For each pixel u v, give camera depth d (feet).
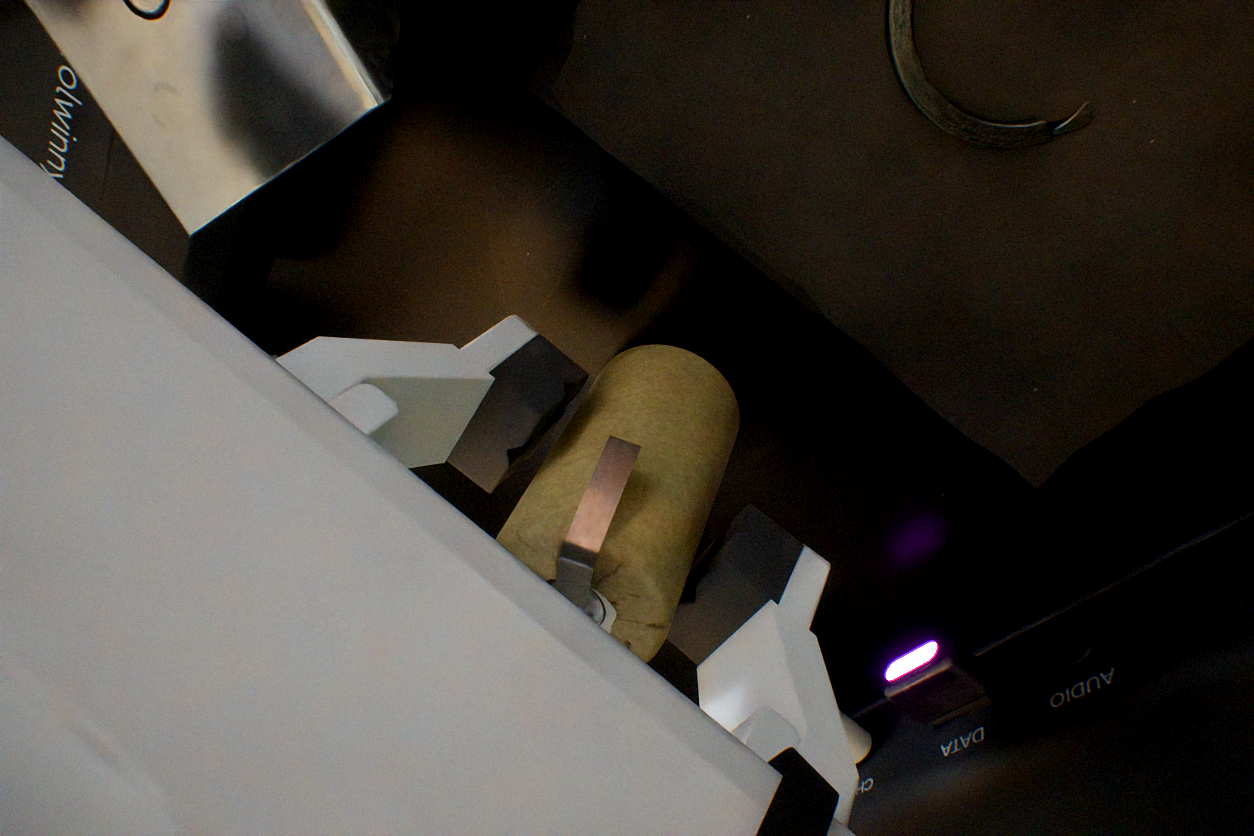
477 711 0.251
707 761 0.277
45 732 0.205
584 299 0.500
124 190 0.443
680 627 0.420
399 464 0.304
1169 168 0.359
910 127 0.382
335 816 0.215
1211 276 0.376
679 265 0.471
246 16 0.369
